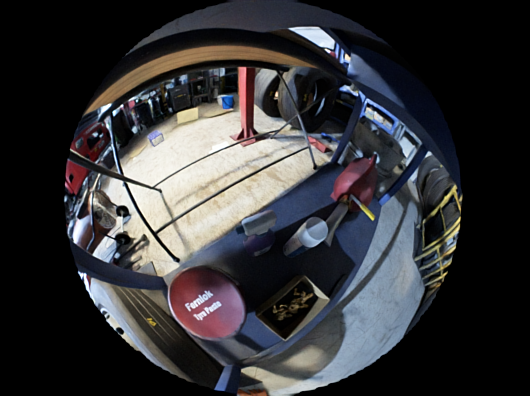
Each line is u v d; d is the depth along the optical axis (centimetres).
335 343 22.4
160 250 51.7
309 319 22.8
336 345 21.0
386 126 110.6
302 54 17.1
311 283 30.1
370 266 50.5
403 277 36.5
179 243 56.5
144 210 65.1
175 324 24.7
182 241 57.5
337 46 60.0
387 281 40.4
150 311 20.0
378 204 60.5
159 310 25.9
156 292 35.3
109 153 85.8
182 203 71.9
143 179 83.5
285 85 68.0
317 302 29.5
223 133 129.8
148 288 21.4
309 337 29.3
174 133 140.2
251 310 30.4
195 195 76.3
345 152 90.4
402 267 42.6
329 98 114.4
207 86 214.6
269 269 40.1
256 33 8.2
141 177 85.1
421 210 79.9
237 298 21.7
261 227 22.8
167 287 30.0
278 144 117.7
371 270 48.7
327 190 63.9
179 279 22.1
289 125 153.9
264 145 114.9
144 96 220.8
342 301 40.5
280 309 28.8
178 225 62.7
